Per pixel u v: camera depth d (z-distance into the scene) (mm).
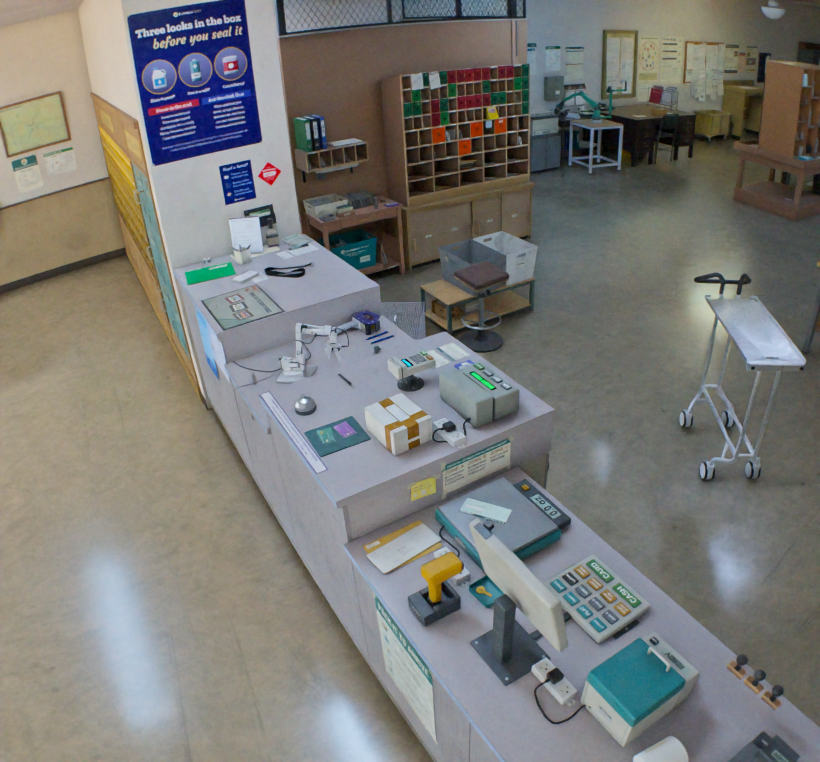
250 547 3392
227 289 3577
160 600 3088
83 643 2846
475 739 1705
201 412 4510
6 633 2871
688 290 5775
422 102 5750
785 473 3594
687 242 6823
